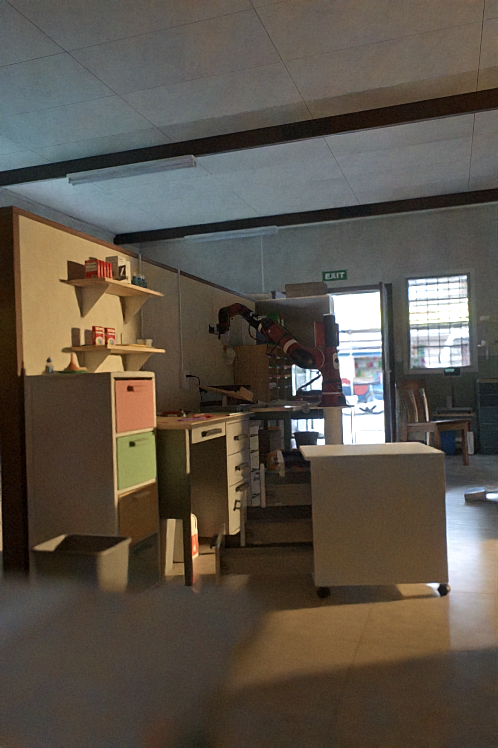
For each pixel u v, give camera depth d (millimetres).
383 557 2577
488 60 4109
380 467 2581
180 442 2821
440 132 5287
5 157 5524
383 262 8022
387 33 3743
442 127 5182
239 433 3501
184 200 6981
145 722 311
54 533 2556
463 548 3273
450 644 2113
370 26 3663
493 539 3432
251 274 8586
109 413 2470
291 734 1608
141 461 2672
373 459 2582
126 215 7515
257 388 5013
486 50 3981
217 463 3317
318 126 4908
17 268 2622
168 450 2850
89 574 2094
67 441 2536
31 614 462
